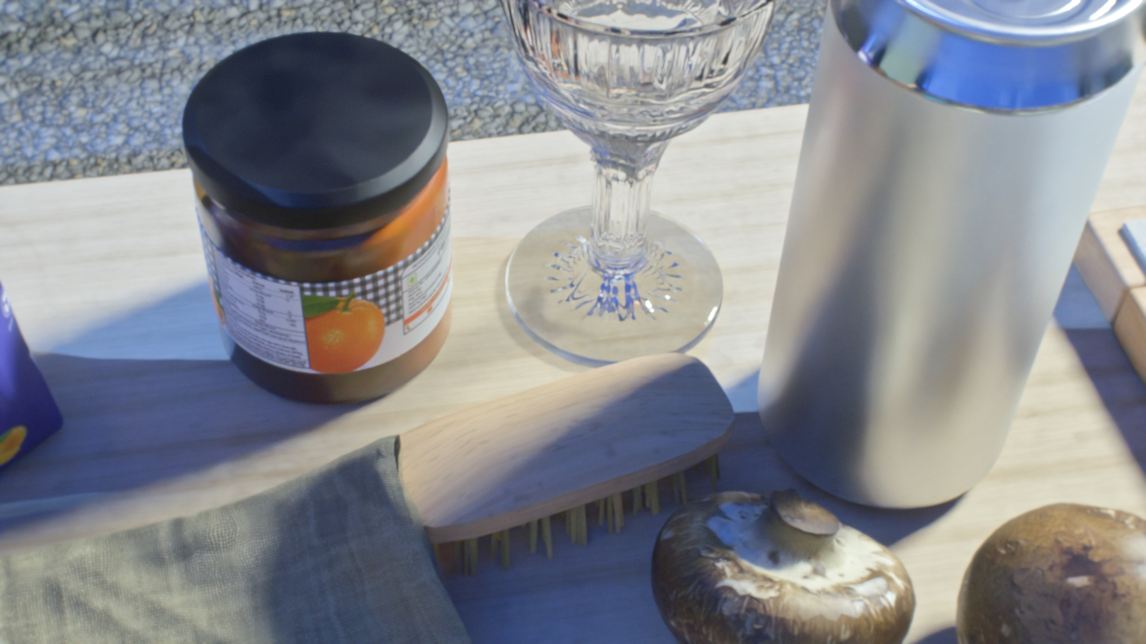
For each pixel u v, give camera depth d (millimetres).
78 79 1713
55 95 1697
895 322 400
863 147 373
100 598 427
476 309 501
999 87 349
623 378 446
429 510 421
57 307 496
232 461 462
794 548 401
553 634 431
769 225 527
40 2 1787
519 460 427
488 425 434
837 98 374
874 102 363
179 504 453
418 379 483
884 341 405
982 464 449
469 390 481
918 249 382
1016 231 376
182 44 1753
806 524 400
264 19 1783
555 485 427
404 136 431
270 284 439
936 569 447
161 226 518
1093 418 481
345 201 418
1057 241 387
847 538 418
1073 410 483
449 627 408
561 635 430
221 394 477
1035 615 398
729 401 448
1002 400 428
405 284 449
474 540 434
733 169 542
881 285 394
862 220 385
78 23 1768
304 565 428
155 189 528
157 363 484
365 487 419
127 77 1718
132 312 496
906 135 362
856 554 412
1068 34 341
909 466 437
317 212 417
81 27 1764
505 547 437
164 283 503
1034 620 398
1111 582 393
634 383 444
